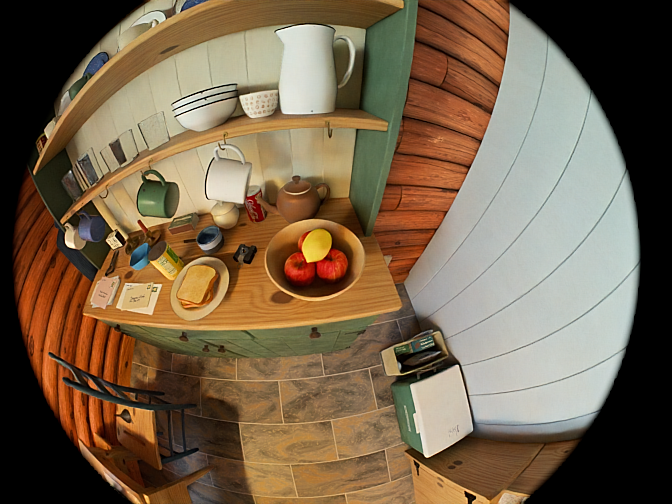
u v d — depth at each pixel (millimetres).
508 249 494
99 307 312
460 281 804
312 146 498
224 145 249
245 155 479
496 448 247
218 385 897
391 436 732
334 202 658
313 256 354
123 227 520
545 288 316
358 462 627
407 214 869
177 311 352
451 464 329
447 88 365
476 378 604
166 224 585
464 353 733
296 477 546
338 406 883
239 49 216
